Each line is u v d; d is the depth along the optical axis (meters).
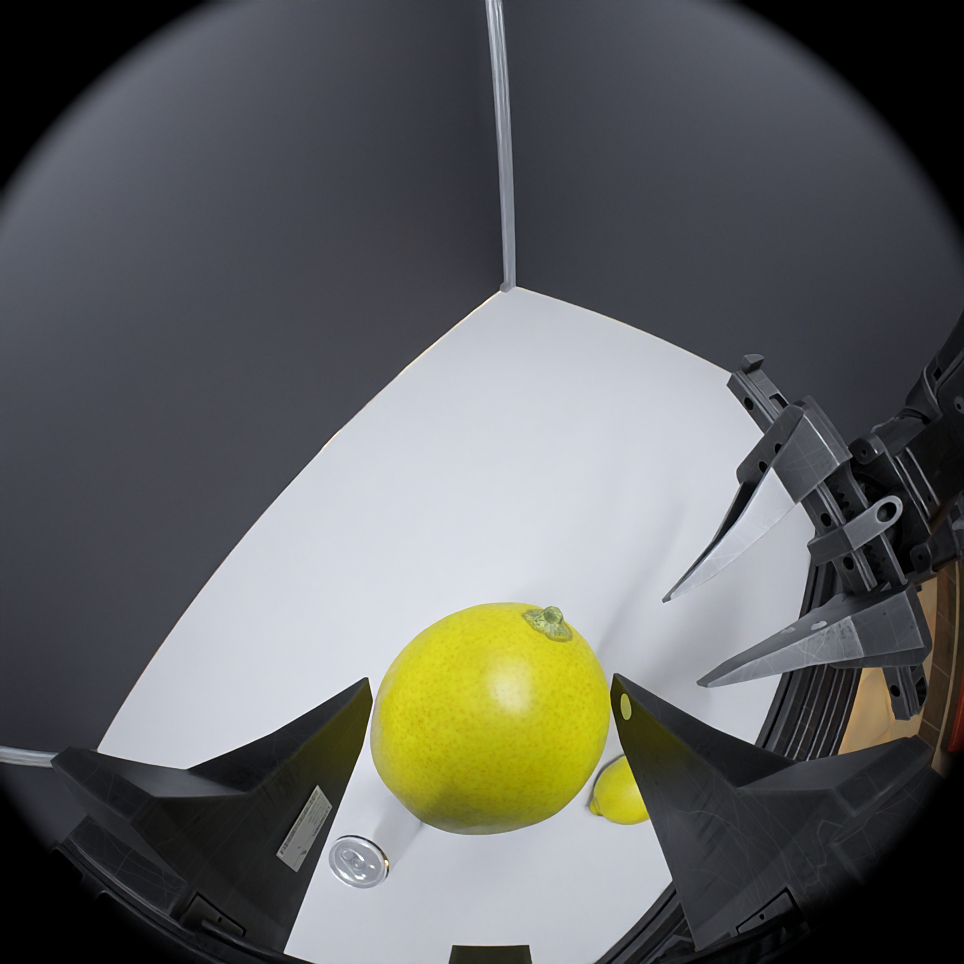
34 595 0.200
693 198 0.367
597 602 0.394
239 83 0.149
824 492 0.097
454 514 0.468
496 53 0.296
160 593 0.374
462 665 0.081
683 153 0.318
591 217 0.500
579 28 0.217
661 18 0.149
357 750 0.081
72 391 0.195
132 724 0.329
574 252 0.580
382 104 0.273
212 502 0.405
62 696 0.239
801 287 0.350
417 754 0.074
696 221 0.394
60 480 0.211
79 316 0.171
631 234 0.483
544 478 0.482
